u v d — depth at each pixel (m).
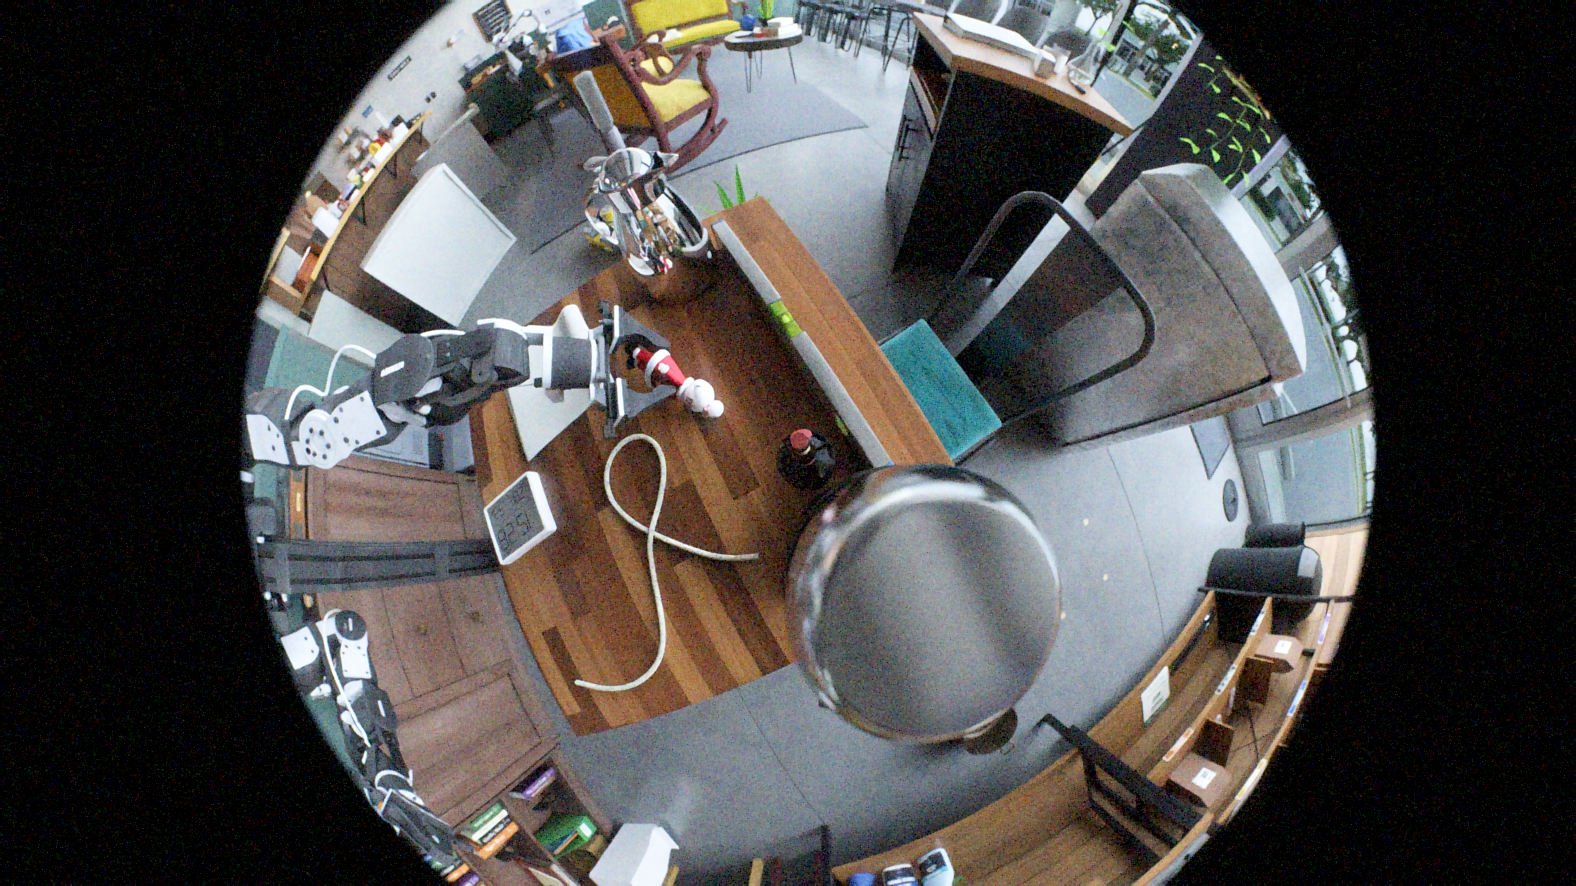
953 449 0.605
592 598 0.345
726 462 0.381
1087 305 0.402
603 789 0.820
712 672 0.327
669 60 1.463
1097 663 0.923
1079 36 0.629
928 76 0.737
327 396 0.106
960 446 0.610
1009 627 0.084
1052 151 0.598
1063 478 1.104
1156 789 0.319
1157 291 0.474
